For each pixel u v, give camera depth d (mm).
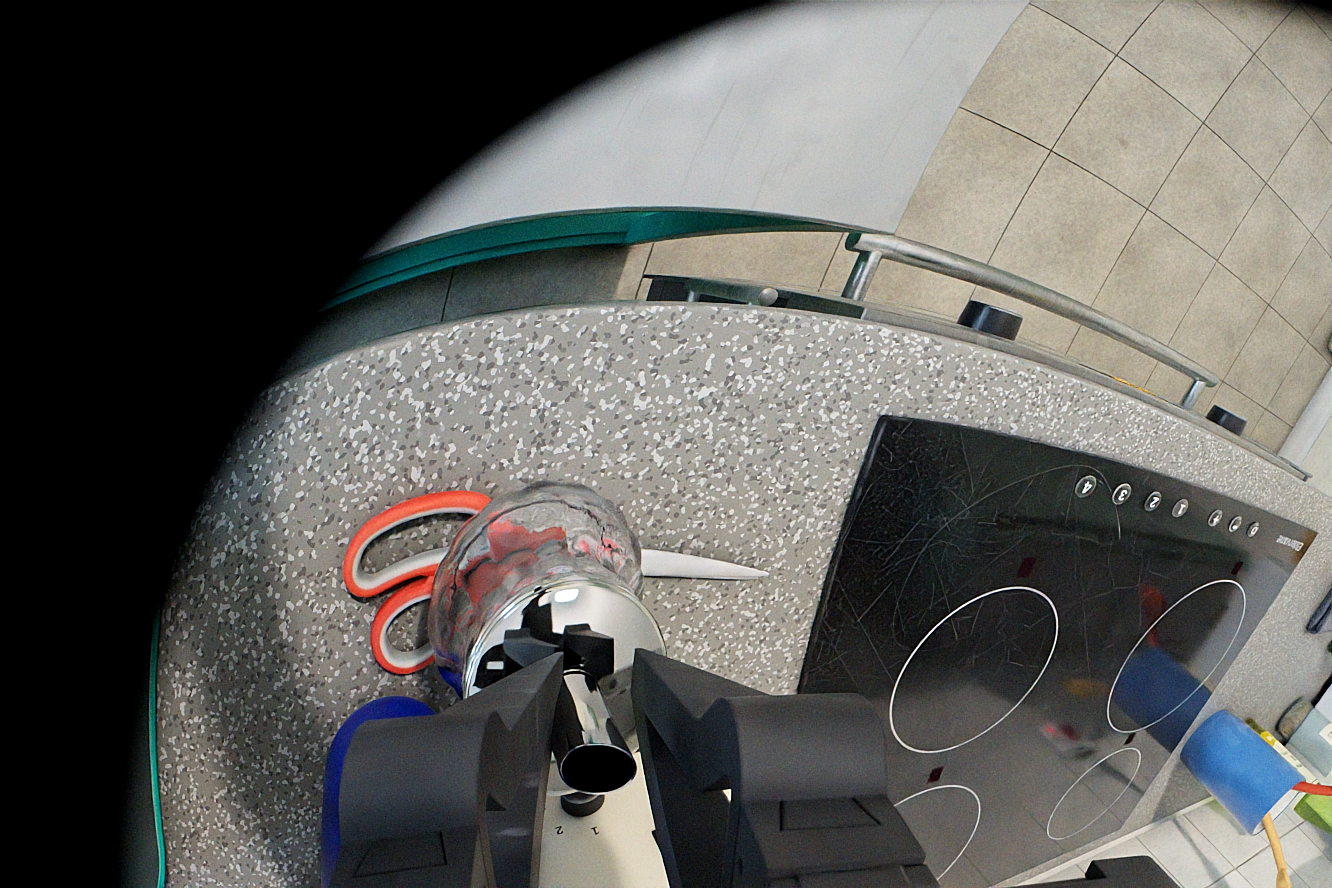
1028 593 438
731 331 171
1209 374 584
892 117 146
